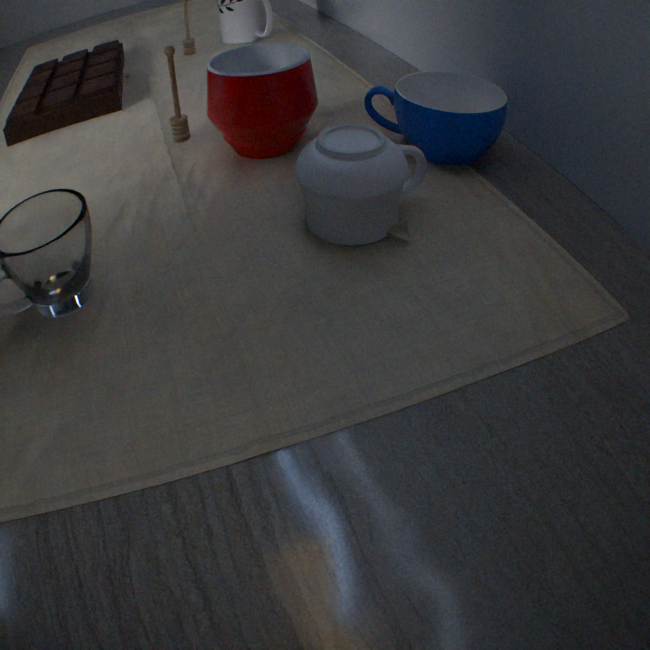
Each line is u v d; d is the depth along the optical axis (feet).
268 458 1.016
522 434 1.022
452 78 1.803
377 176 1.315
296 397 1.112
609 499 0.895
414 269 1.373
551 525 0.876
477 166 1.732
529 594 0.785
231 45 2.761
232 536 0.902
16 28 3.733
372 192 1.319
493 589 0.802
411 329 1.231
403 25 2.354
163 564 0.859
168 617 0.785
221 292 1.333
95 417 1.083
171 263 1.429
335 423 1.064
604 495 0.903
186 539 0.896
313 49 2.621
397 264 1.389
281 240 1.476
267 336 1.233
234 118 1.629
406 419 1.066
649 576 0.762
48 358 1.203
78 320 1.291
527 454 0.989
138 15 3.671
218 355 1.194
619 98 1.318
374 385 1.126
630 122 1.311
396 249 1.431
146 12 3.715
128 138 1.993
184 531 0.907
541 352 1.164
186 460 1.012
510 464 0.977
